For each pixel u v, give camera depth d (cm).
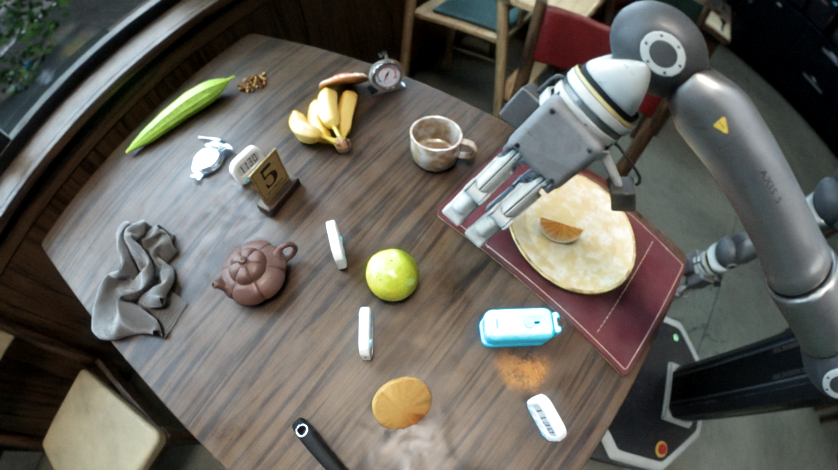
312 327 55.5
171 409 56.8
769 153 11.0
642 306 47.8
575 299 49.8
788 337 41.5
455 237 54.6
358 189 58.4
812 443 88.3
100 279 64.1
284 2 76.5
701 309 112.4
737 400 56.9
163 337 58.7
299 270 57.4
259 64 69.0
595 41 52.1
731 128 11.9
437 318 52.9
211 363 57.0
